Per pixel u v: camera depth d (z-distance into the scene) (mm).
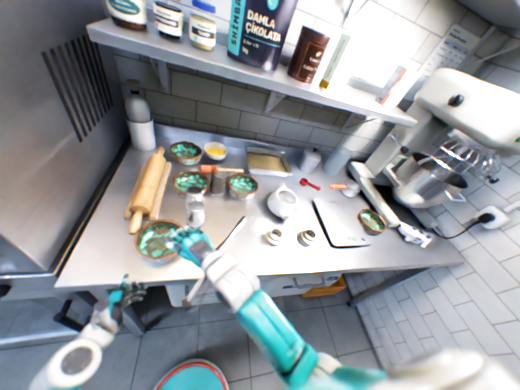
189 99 841
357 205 1010
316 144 1136
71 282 458
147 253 545
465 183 865
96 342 302
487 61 938
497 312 850
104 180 717
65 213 510
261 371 1135
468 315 938
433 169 999
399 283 1190
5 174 347
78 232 573
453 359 121
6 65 334
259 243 681
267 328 292
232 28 574
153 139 822
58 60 445
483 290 896
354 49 650
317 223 834
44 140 425
